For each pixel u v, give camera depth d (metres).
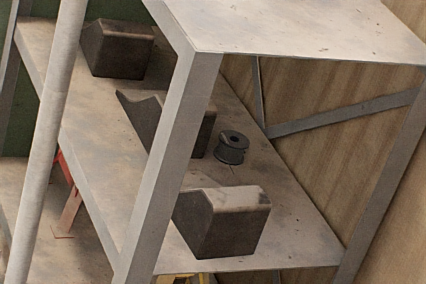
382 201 1.444
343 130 1.586
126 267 1.341
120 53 1.767
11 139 2.160
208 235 1.391
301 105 1.701
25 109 2.127
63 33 1.084
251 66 1.863
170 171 1.255
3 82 1.938
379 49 1.317
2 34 1.998
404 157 1.405
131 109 1.677
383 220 1.488
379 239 1.496
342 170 1.587
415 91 1.403
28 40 1.829
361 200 1.539
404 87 1.447
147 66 1.874
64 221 1.922
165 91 1.780
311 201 1.633
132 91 1.741
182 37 1.202
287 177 1.676
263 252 1.476
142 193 1.295
